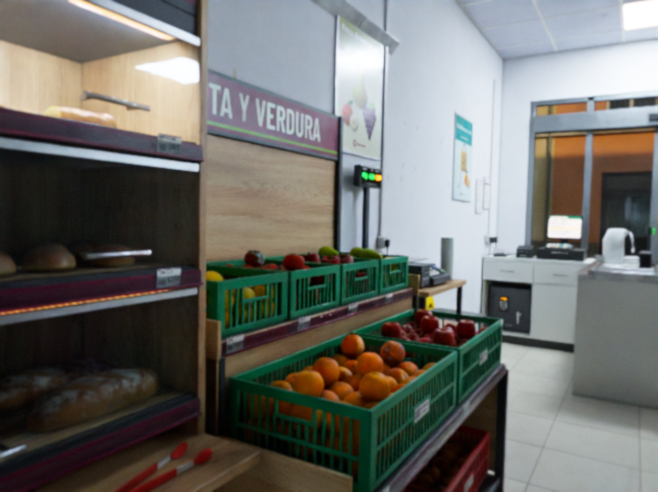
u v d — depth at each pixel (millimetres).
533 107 5398
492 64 5171
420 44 3495
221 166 1846
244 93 1913
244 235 1972
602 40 4912
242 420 1324
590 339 3548
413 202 3517
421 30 3499
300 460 1122
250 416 1273
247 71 1984
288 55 2207
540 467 2530
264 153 2054
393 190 3220
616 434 2947
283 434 1200
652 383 3367
